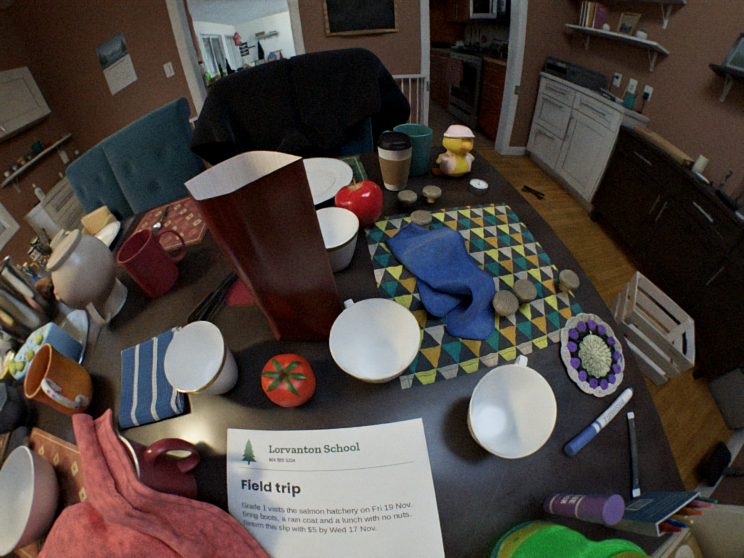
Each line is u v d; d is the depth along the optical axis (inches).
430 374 10.59
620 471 5.73
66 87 30.88
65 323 12.97
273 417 9.74
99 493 3.27
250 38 203.50
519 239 15.45
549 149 69.90
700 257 24.17
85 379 8.92
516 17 46.59
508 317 11.97
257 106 23.57
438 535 6.14
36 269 33.88
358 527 6.65
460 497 7.10
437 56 110.49
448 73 100.08
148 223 20.78
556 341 10.74
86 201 32.23
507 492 6.85
